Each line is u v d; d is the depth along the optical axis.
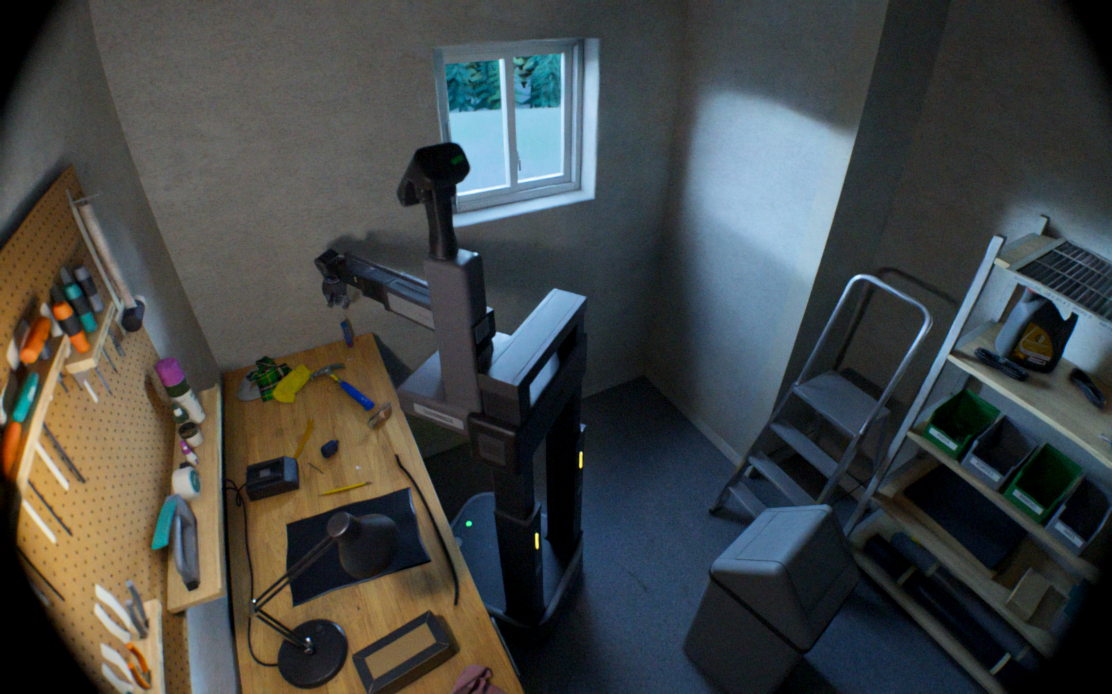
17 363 0.626
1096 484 1.406
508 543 1.585
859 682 1.840
